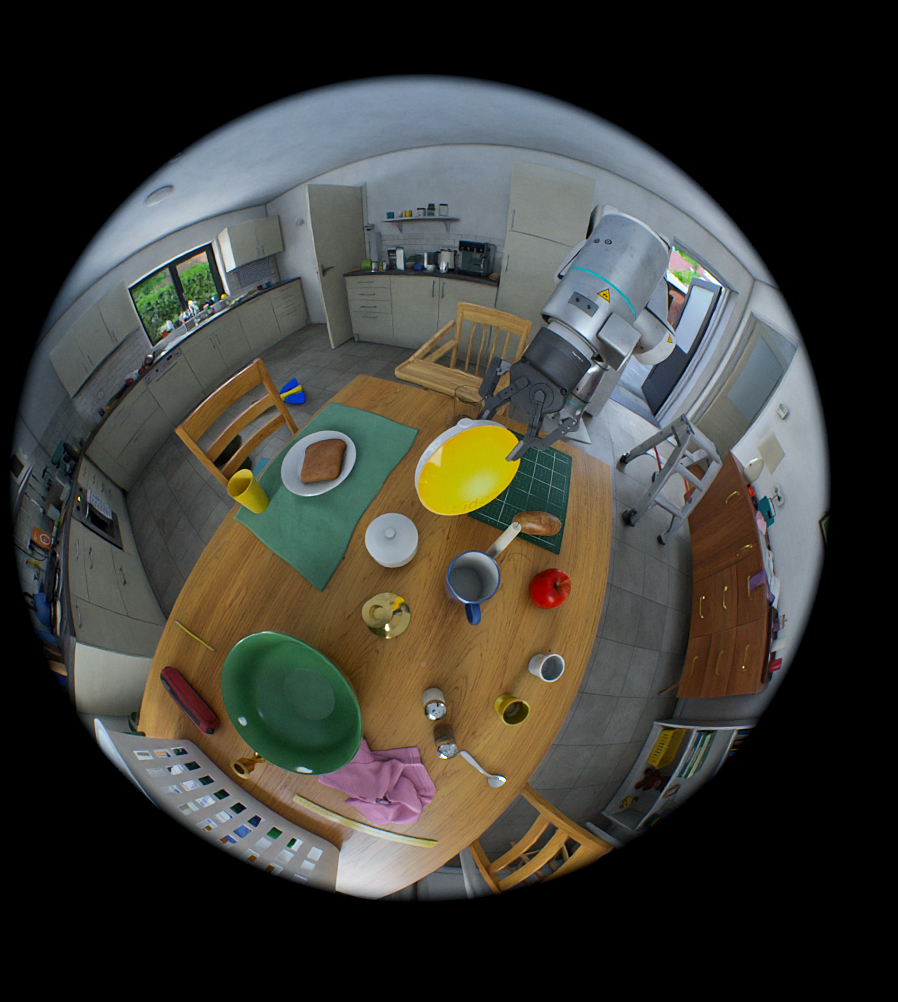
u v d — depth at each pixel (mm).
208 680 254
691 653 488
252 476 421
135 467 1387
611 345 149
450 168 756
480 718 272
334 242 1481
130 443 1244
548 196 567
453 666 330
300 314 2864
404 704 291
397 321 2101
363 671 323
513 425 634
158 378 1348
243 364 2495
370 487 518
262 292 2032
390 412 656
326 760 173
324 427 626
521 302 1440
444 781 193
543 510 487
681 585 938
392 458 559
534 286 1272
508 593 398
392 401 684
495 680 311
